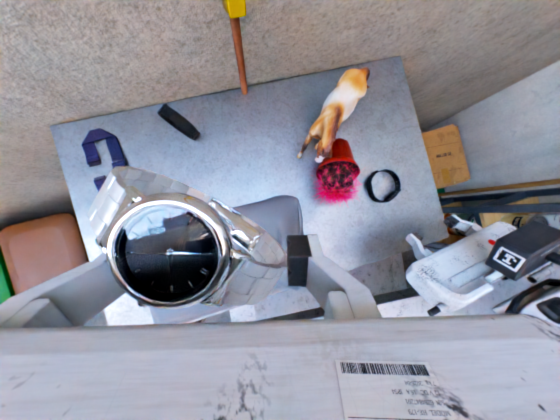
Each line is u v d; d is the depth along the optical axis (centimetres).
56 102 33.5
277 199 40.2
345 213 44.2
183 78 36.0
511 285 55.8
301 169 43.2
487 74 74.1
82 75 30.1
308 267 8.0
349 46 39.7
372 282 115.2
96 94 34.2
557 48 68.5
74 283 6.8
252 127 42.1
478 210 95.3
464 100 99.4
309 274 8.1
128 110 39.4
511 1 39.8
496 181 112.7
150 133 39.7
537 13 46.0
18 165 48.5
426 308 52.6
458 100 96.5
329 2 29.5
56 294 6.5
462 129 122.4
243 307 116.3
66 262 70.3
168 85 36.7
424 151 46.7
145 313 39.0
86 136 37.9
